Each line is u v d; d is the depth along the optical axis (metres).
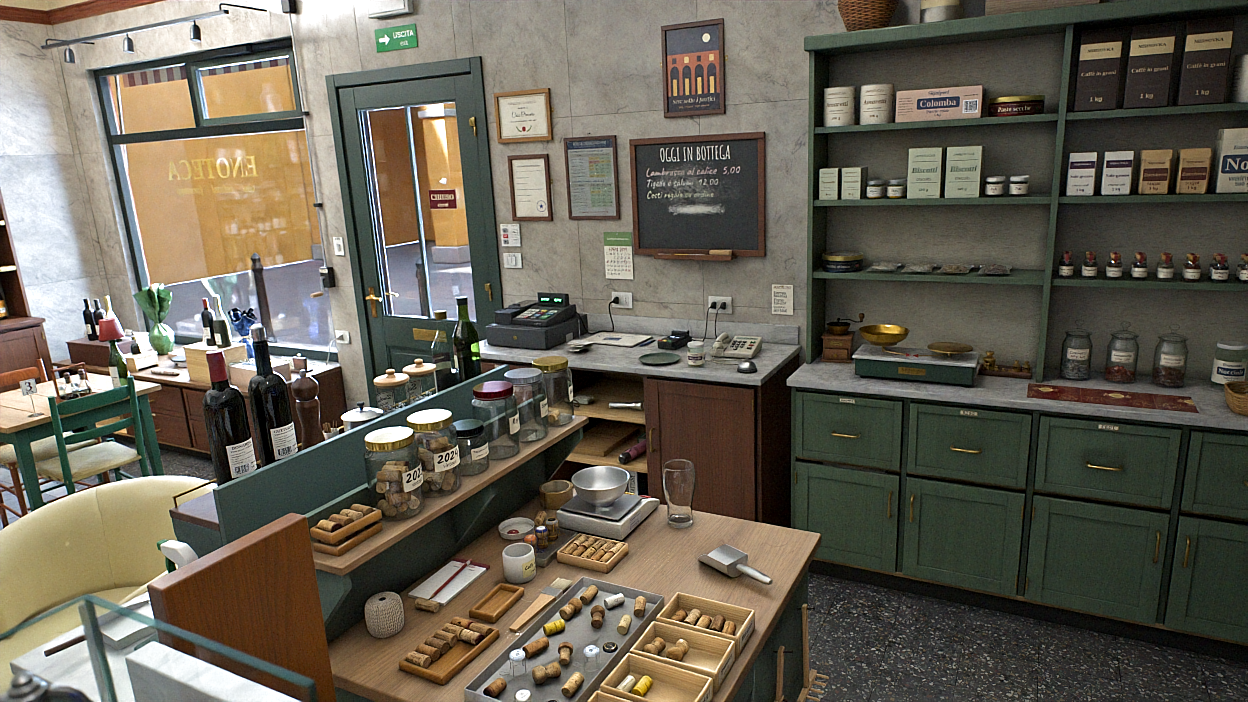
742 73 3.483
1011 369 3.148
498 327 3.872
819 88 3.184
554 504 2.120
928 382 3.064
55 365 5.660
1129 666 2.743
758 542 1.896
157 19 5.209
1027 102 2.809
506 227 4.272
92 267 6.130
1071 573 2.877
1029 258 3.114
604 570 1.788
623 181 3.887
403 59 4.339
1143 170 2.693
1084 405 2.724
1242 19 2.639
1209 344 2.904
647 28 3.638
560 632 1.569
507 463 1.856
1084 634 2.930
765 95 3.459
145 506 2.756
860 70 3.238
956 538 3.046
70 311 6.015
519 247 4.279
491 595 1.702
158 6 5.173
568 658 1.464
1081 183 2.785
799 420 3.228
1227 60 2.518
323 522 1.470
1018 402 2.806
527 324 3.853
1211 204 2.800
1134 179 2.889
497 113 4.113
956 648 2.885
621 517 1.930
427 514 1.609
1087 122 2.914
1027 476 2.982
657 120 3.725
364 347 5.017
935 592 3.196
